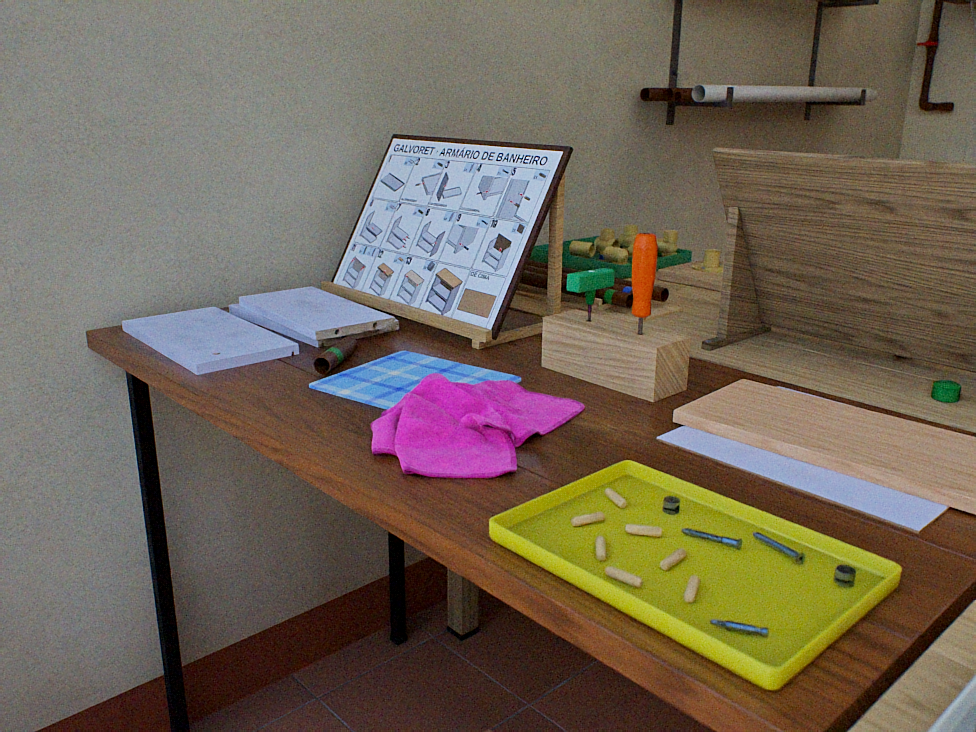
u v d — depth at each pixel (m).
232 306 1.431
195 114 1.386
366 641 1.897
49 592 1.403
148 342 1.260
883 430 0.924
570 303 1.512
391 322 1.314
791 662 0.548
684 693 0.564
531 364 1.193
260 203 1.499
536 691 1.744
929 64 3.047
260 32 1.428
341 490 0.845
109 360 1.280
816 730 0.514
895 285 1.134
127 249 1.362
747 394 1.030
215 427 1.540
